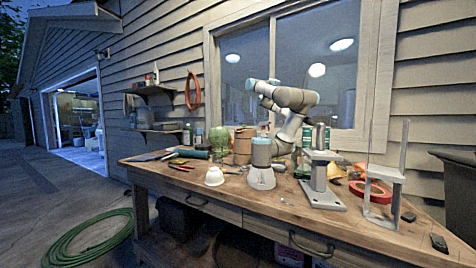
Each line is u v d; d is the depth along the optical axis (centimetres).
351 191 47.7
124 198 176.1
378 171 33.0
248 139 72.9
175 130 135.4
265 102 67.3
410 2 65.6
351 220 34.9
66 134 581.8
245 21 103.0
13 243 113.5
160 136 163.9
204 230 101.3
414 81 66.2
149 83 146.1
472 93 59.2
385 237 29.9
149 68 163.4
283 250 76.3
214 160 80.6
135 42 171.9
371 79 73.0
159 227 104.4
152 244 90.4
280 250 76.9
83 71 254.6
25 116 507.4
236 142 75.7
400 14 67.0
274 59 96.9
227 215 53.3
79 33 256.7
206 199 57.9
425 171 67.6
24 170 274.3
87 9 168.1
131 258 100.6
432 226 32.8
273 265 77.0
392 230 31.6
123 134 205.5
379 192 46.2
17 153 412.4
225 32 116.0
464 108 60.0
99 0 195.5
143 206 96.4
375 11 70.3
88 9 166.8
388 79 69.1
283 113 62.3
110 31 197.2
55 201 170.8
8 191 195.4
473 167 43.7
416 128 67.4
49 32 341.5
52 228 128.7
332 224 33.7
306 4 85.4
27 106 523.8
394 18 66.5
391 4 66.6
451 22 60.4
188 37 131.8
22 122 489.5
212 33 117.5
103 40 211.3
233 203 46.9
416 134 67.3
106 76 219.1
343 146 79.9
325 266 66.0
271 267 76.0
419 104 66.2
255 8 97.3
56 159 348.2
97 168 283.1
